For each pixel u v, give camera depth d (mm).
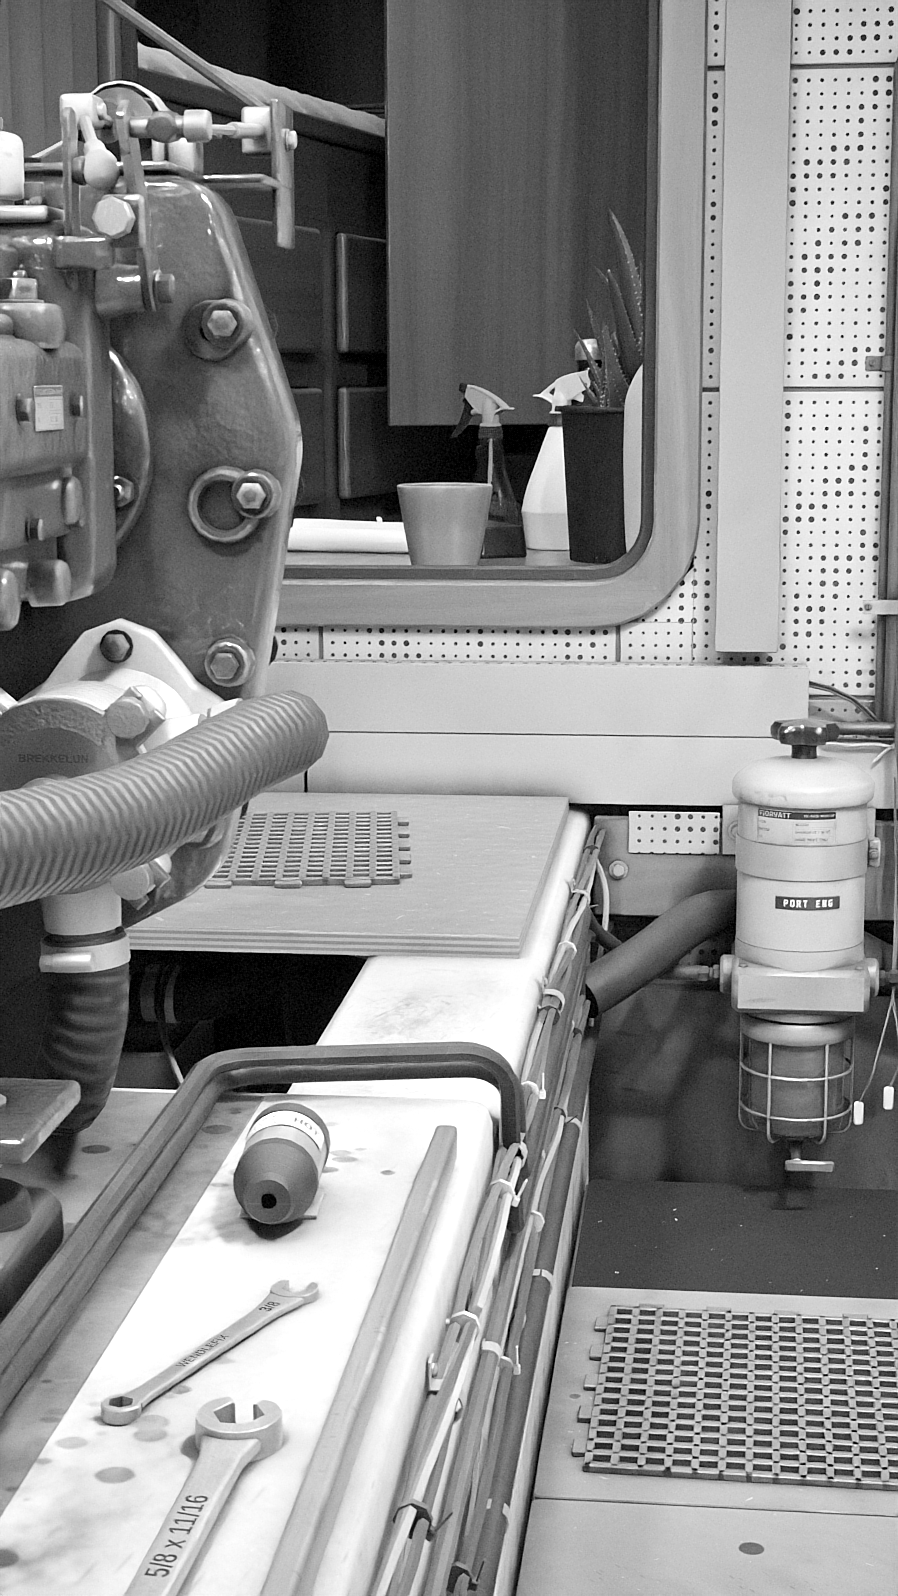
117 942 1144
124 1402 939
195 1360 977
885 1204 2257
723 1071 2414
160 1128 1201
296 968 2067
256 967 2015
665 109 2234
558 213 3234
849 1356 1885
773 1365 1869
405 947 1763
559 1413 1798
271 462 1211
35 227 1131
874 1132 2407
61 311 1063
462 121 3181
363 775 2353
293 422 1232
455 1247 1155
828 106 2231
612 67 3215
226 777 977
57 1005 1146
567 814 2306
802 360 2277
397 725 2340
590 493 2727
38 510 1082
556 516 2930
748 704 2294
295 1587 765
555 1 3181
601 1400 1808
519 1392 1432
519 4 3171
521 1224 1405
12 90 2063
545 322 3257
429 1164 1169
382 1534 908
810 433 2289
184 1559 804
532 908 1876
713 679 2294
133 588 1232
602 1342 1930
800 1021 2186
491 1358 1276
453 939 1758
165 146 1295
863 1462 1711
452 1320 1118
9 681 1250
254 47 4536
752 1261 2114
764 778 2162
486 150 3195
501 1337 1311
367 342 3346
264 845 2060
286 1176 1120
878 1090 2399
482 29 3165
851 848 2163
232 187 1305
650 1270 2094
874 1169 2414
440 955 1761
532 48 3185
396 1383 974
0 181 1151
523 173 3213
